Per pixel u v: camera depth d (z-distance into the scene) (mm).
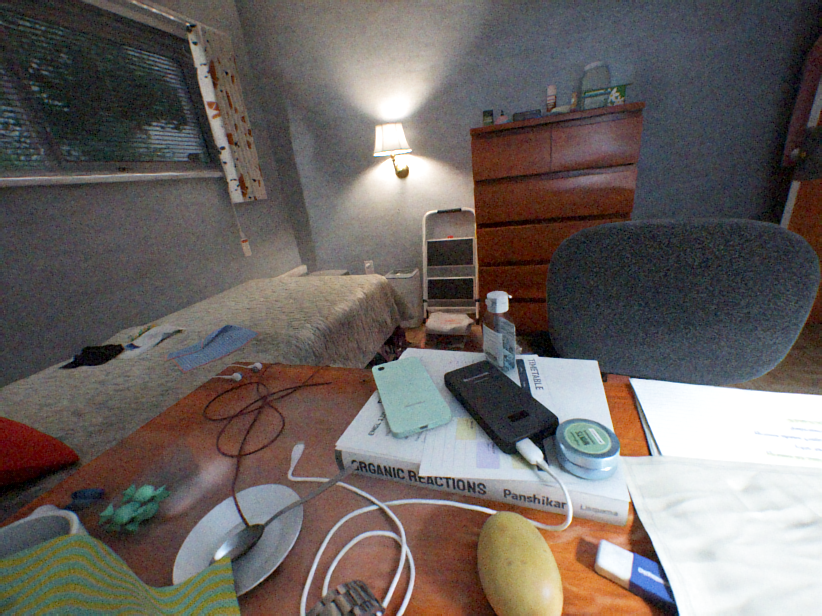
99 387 1108
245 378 582
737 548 248
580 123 1622
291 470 373
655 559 255
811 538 249
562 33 1875
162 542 315
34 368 1339
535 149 1693
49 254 1382
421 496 328
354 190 2554
